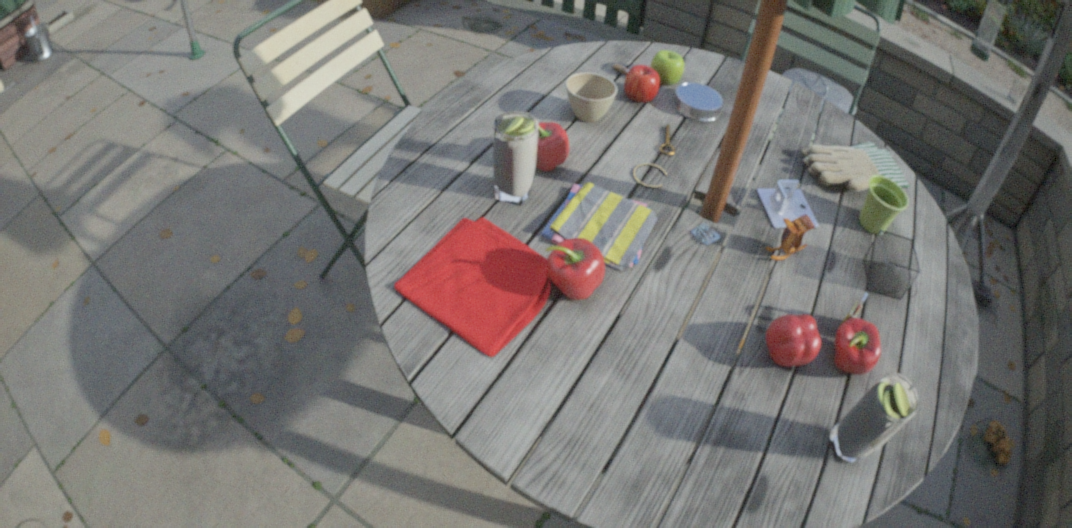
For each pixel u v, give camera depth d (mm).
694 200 2084
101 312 1639
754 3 2328
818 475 694
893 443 699
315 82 1382
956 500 1263
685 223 985
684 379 783
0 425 1284
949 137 2098
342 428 1459
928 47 2041
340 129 2303
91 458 1290
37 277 1714
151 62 2764
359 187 1396
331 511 1300
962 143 2067
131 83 2622
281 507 1292
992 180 1501
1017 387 1509
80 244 1840
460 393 762
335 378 1559
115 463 1296
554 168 1067
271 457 1382
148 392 1466
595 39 2865
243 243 1877
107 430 1359
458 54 2714
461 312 844
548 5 2969
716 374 788
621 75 1297
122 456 1315
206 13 3156
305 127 2313
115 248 1835
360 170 1438
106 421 1379
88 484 1233
